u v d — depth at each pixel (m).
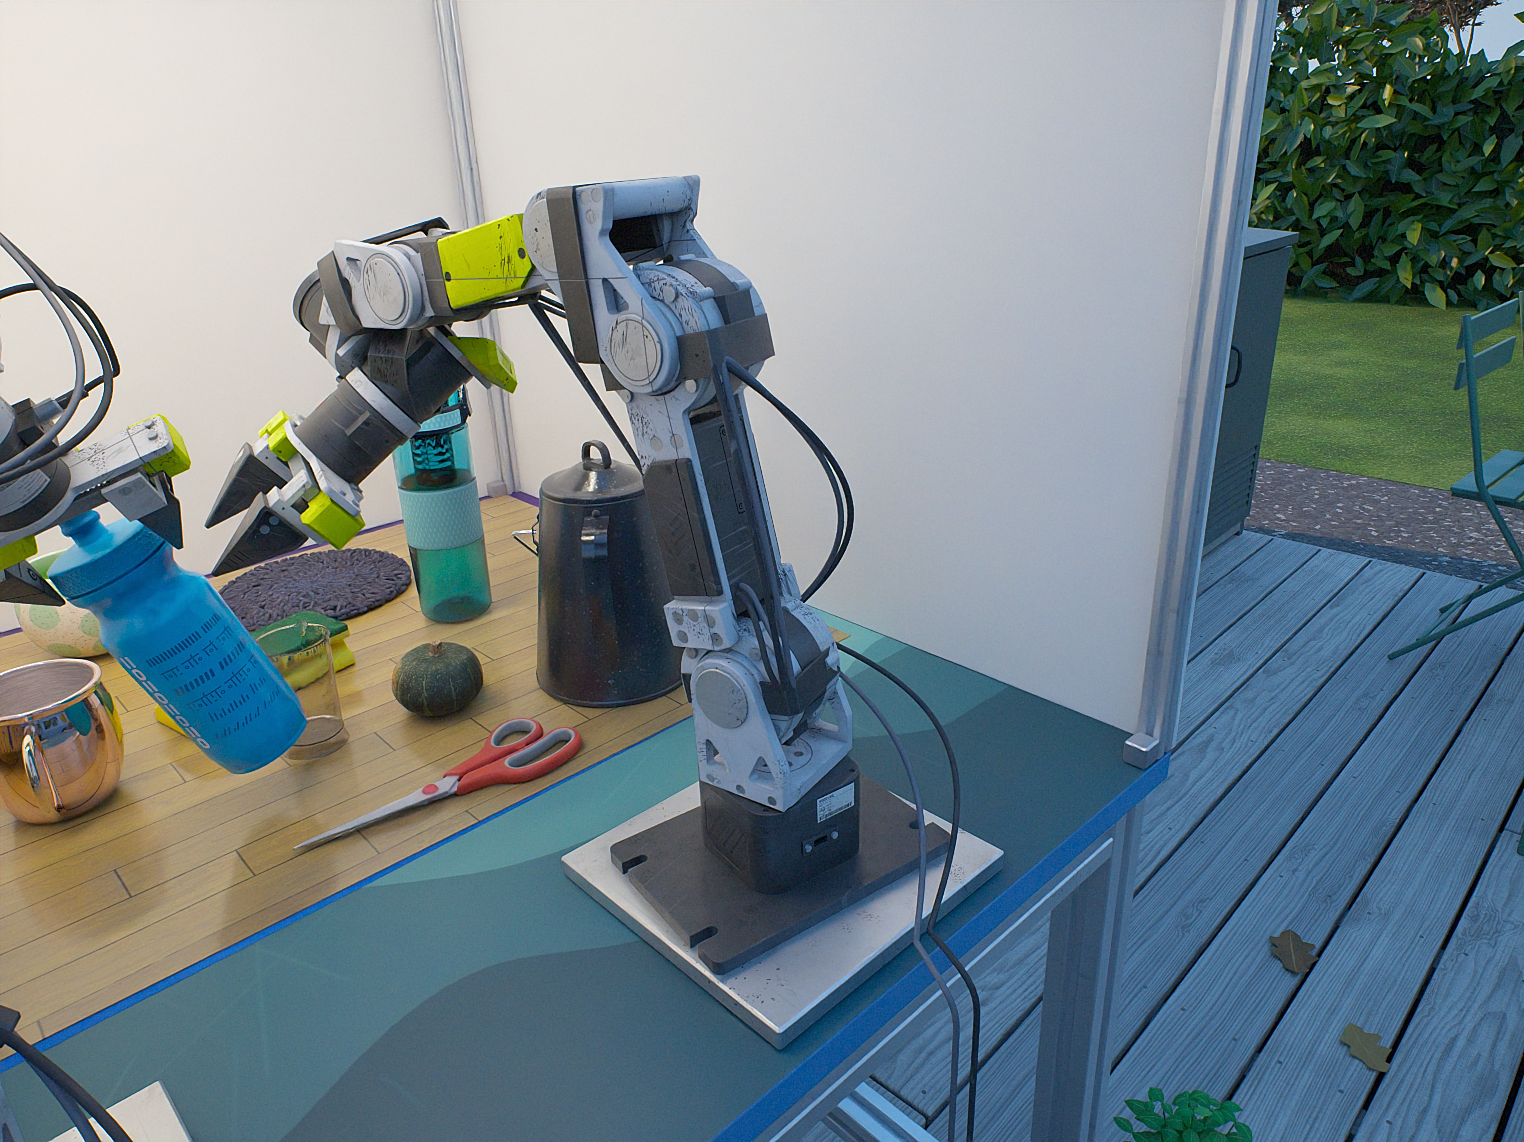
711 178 0.961
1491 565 2.994
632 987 0.584
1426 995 1.559
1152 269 0.686
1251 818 1.961
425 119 1.205
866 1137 1.142
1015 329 0.774
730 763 0.604
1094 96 0.680
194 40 1.029
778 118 0.881
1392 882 1.787
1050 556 0.811
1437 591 2.837
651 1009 0.569
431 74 1.196
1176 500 0.702
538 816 0.733
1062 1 0.677
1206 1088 1.425
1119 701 0.804
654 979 0.589
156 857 0.704
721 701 0.588
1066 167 0.708
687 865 0.643
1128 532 0.755
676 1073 0.530
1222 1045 1.489
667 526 0.578
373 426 0.679
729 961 0.570
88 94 0.982
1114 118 0.675
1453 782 2.043
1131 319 0.706
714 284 0.539
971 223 0.775
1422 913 1.717
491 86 1.174
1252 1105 1.398
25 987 0.598
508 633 1.001
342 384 0.691
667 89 0.969
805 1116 0.569
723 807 0.624
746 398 1.015
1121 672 0.795
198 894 0.667
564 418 1.267
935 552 0.896
